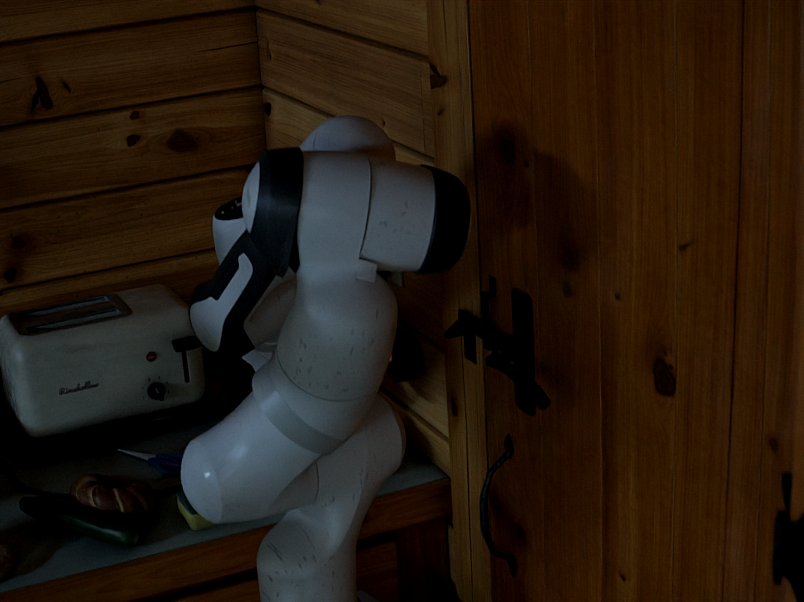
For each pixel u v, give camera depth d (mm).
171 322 2147
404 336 2046
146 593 1833
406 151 1935
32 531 1913
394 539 2019
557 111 1525
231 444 1518
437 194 1386
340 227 1362
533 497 1750
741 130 1252
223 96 2364
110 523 1854
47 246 2304
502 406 1778
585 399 1592
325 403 1430
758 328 1286
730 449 1361
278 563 1606
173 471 2054
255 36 2358
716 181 1300
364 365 1395
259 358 1958
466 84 1696
